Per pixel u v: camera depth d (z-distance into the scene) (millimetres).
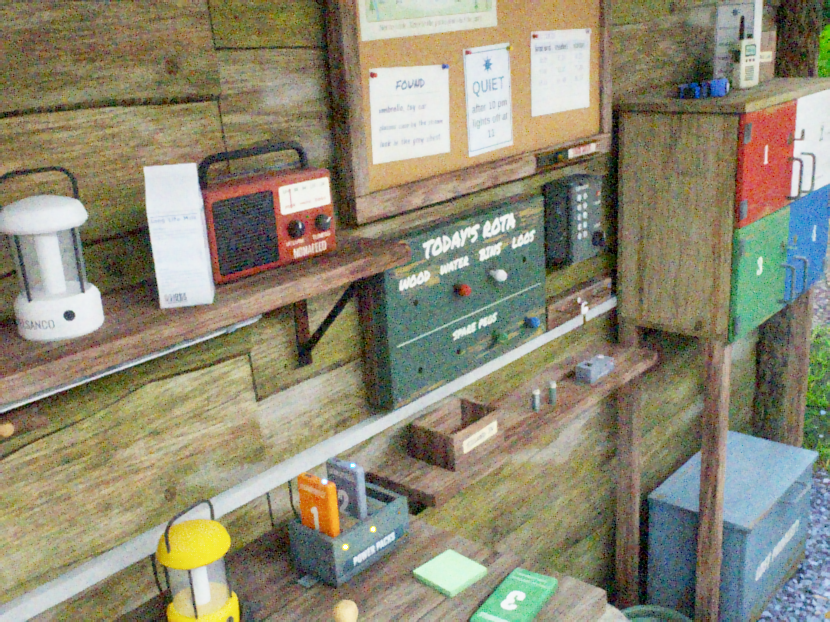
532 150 1844
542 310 1906
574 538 2337
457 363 1710
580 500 2343
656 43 2260
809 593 2610
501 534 2064
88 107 1159
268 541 1457
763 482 2420
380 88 1485
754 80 2197
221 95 1310
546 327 1978
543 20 1801
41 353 973
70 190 1157
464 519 1952
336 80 1424
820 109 2233
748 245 2018
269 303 1156
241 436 1436
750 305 2087
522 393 1945
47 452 1196
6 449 1140
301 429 1538
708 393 2127
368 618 1255
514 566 1352
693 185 2012
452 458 1622
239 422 1430
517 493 2096
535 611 1231
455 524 1929
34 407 1125
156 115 1239
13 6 1069
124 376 1255
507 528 2079
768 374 3130
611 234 2229
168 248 1082
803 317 2498
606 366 2008
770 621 2478
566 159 1913
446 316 1661
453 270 1655
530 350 1964
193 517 1338
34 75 1095
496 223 1732
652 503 2392
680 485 2431
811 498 3056
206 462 1390
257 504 1491
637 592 2474
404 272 1553
